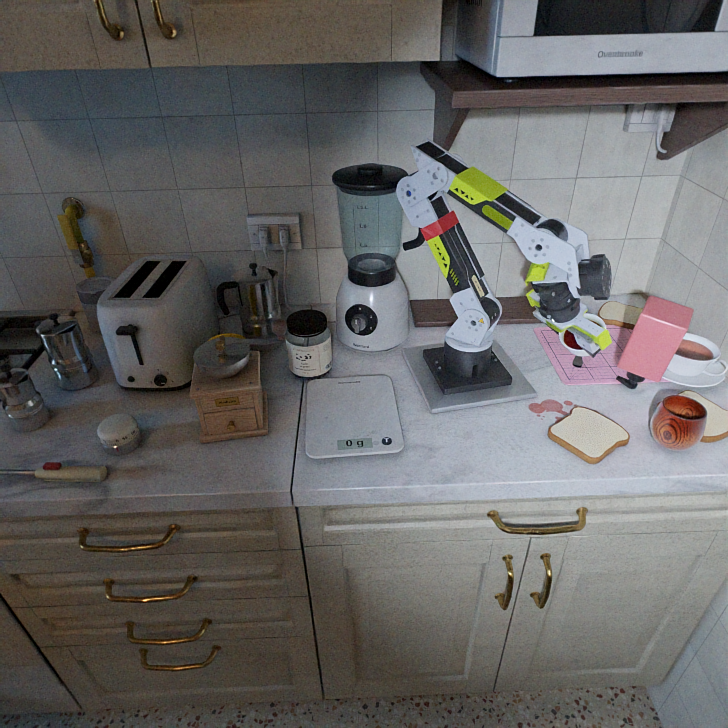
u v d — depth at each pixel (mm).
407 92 1098
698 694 1208
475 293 976
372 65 1068
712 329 1119
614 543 1008
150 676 1243
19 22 734
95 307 1216
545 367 1120
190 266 1116
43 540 960
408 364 1125
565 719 1378
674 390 1048
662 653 1254
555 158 1182
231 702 1327
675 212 1234
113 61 763
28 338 1317
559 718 1380
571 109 1126
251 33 749
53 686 1251
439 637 1184
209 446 943
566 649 1232
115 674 1232
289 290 1347
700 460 892
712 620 1150
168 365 1032
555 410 1004
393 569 1045
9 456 932
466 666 1269
